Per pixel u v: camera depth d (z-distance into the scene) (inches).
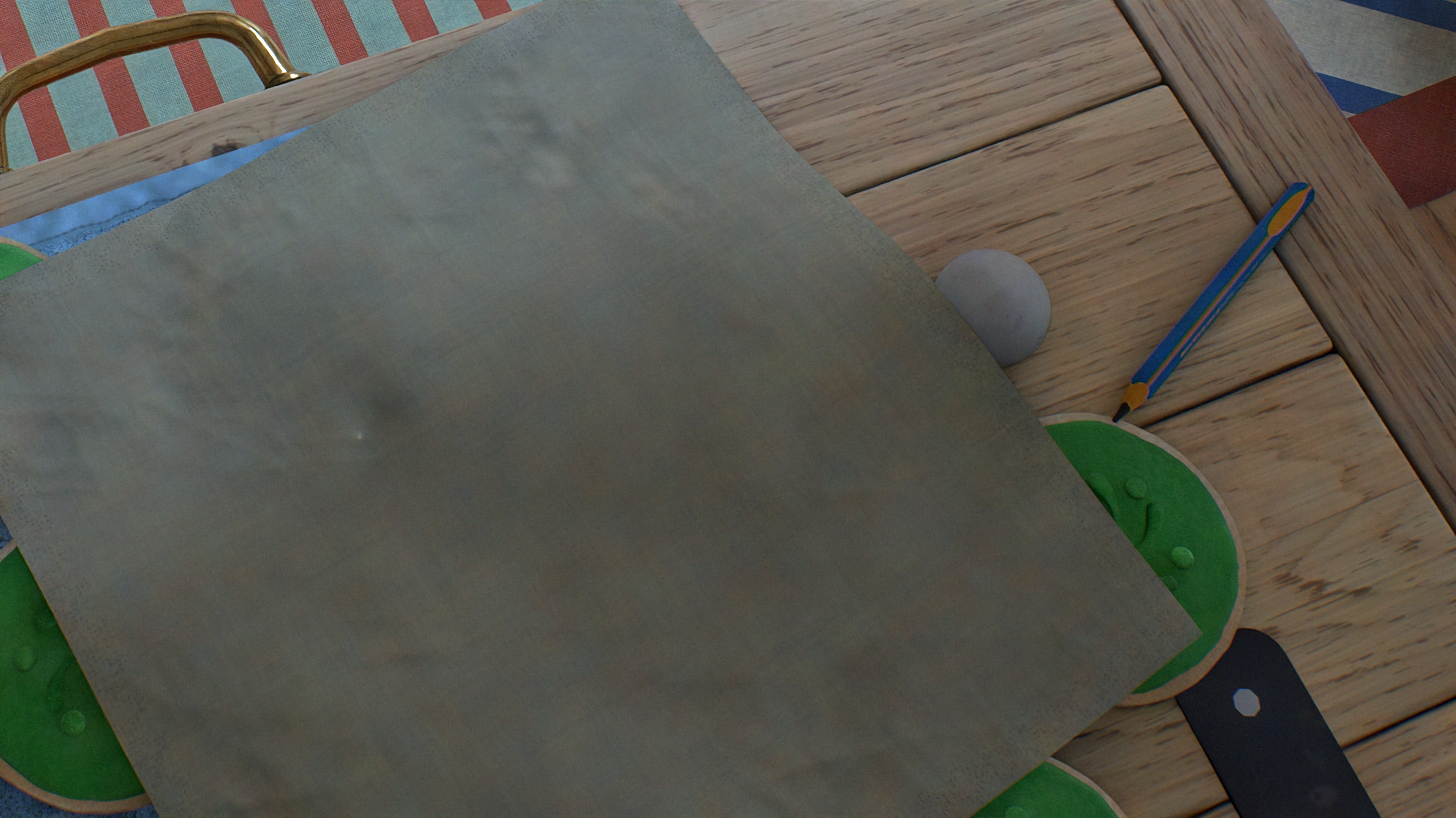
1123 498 24.10
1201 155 26.93
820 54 27.47
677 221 25.55
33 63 27.10
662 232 25.45
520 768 21.75
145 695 22.05
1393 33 49.99
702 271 25.01
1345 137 27.17
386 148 26.12
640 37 27.32
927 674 22.95
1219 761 22.85
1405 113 48.82
